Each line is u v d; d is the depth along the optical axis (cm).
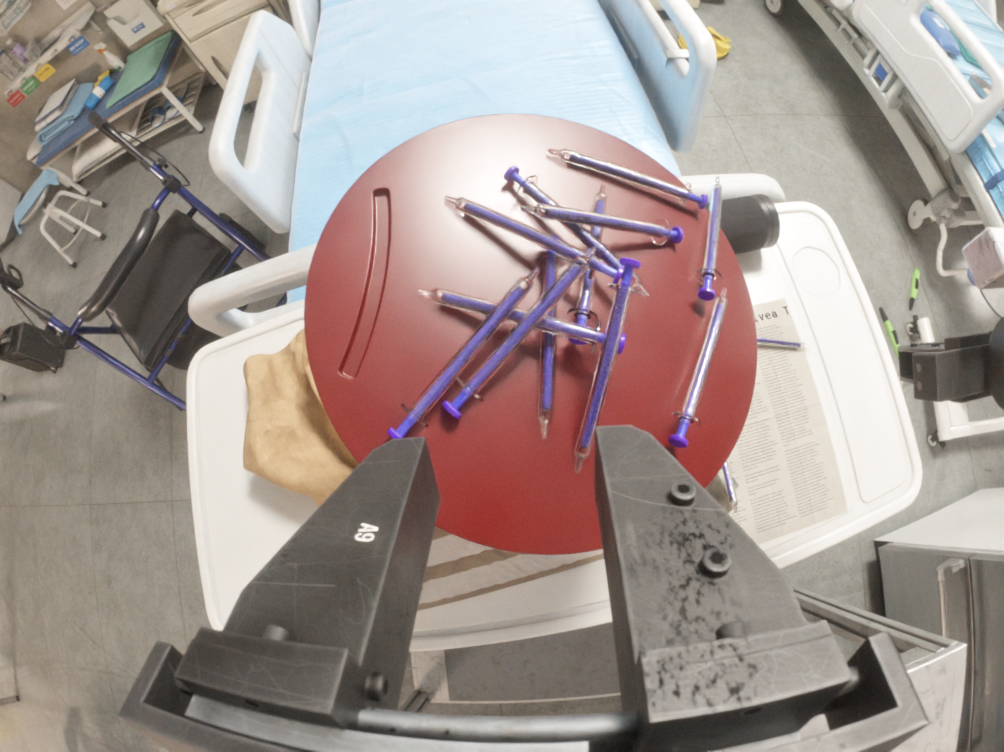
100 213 203.5
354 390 22.1
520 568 44.5
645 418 24.2
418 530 11.9
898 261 132.9
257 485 50.8
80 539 153.1
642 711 5.9
